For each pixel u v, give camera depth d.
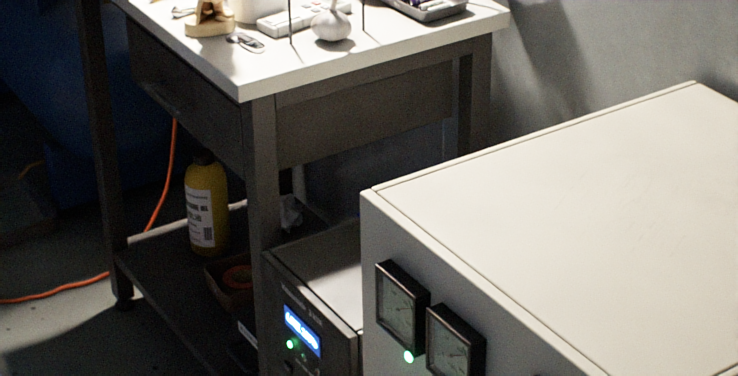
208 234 2.757
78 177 3.201
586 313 1.339
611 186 1.559
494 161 1.615
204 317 2.603
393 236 1.517
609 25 1.962
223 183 2.723
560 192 1.549
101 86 2.626
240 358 2.488
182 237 2.860
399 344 1.582
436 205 1.527
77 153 3.047
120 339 2.809
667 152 1.630
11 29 3.117
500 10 2.130
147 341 2.802
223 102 2.045
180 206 3.285
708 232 1.468
